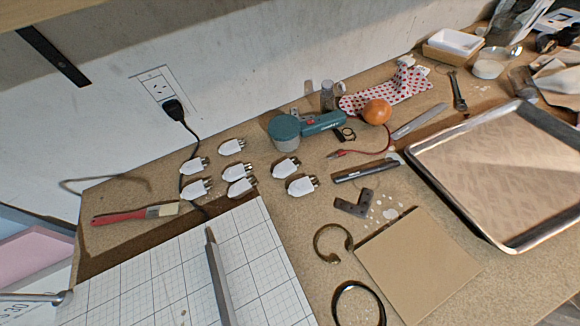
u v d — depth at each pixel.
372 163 0.445
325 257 0.355
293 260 0.359
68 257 0.550
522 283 0.303
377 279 0.323
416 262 0.329
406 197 0.395
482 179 0.394
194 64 0.416
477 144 0.436
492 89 0.519
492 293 0.301
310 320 0.277
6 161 0.396
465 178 0.399
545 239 0.329
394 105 0.531
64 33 0.309
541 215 0.347
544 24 0.591
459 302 0.300
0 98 0.330
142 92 0.404
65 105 0.373
